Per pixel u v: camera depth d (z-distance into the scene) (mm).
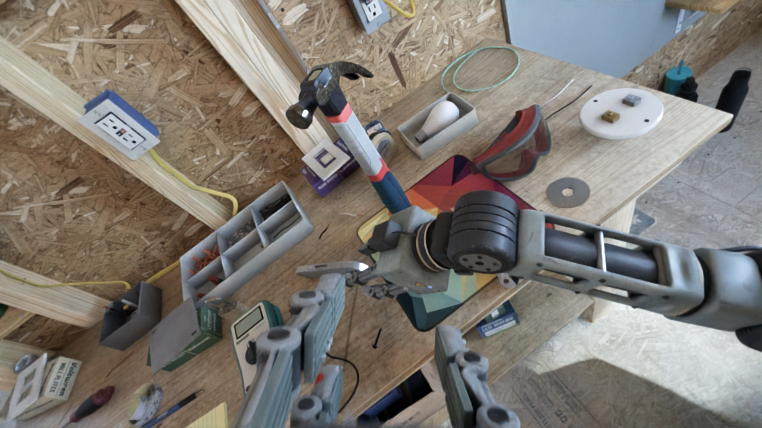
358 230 671
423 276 403
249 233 743
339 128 426
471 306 494
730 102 1259
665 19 1183
